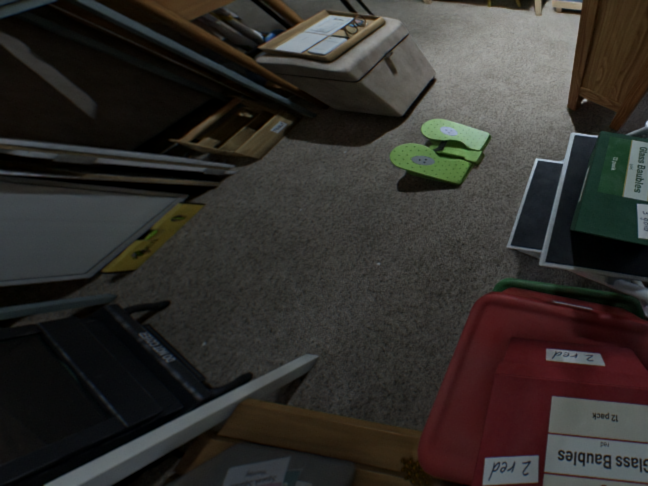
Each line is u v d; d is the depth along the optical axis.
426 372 0.602
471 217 0.832
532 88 1.225
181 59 0.870
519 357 0.316
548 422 0.251
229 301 0.670
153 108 0.882
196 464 0.410
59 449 0.363
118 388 0.452
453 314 0.673
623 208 0.298
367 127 1.041
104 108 0.790
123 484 0.458
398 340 0.636
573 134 0.504
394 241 0.777
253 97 1.091
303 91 0.982
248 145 0.887
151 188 0.848
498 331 0.379
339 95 0.894
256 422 0.440
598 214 0.292
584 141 0.491
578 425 0.251
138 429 0.429
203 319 0.646
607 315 0.397
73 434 0.382
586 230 0.281
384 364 0.608
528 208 0.631
